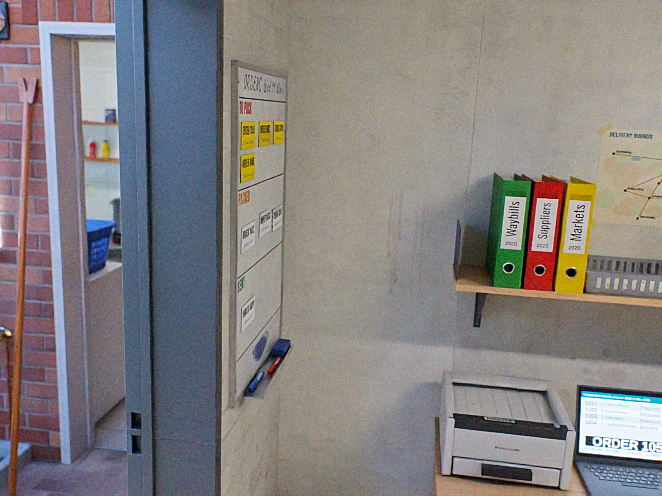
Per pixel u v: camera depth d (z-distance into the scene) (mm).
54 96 2820
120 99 1443
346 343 2267
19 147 2885
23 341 3083
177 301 1521
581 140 2011
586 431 1949
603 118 1989
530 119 2022
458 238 1934
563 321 2133
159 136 1447
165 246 1498
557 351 2156
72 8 2721
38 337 3066
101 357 3576
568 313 2125
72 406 3156
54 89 2817
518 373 2192
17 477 3059
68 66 2912
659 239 2034
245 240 1682
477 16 1986
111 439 3431
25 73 2811
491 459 1819
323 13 2055
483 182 2083
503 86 2015
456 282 1901
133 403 1595
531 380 2105
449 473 1848
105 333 3602
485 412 1922
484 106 2035
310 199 2183
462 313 2181
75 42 2935
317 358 2296
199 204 1464
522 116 2024
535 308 2139
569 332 2137
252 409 1947
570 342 2144
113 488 2997
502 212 1818
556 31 1960
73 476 3080
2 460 3033
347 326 2254
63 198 2945
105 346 3613
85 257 3175
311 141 2143
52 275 2989
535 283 1844
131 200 1488
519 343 2171
